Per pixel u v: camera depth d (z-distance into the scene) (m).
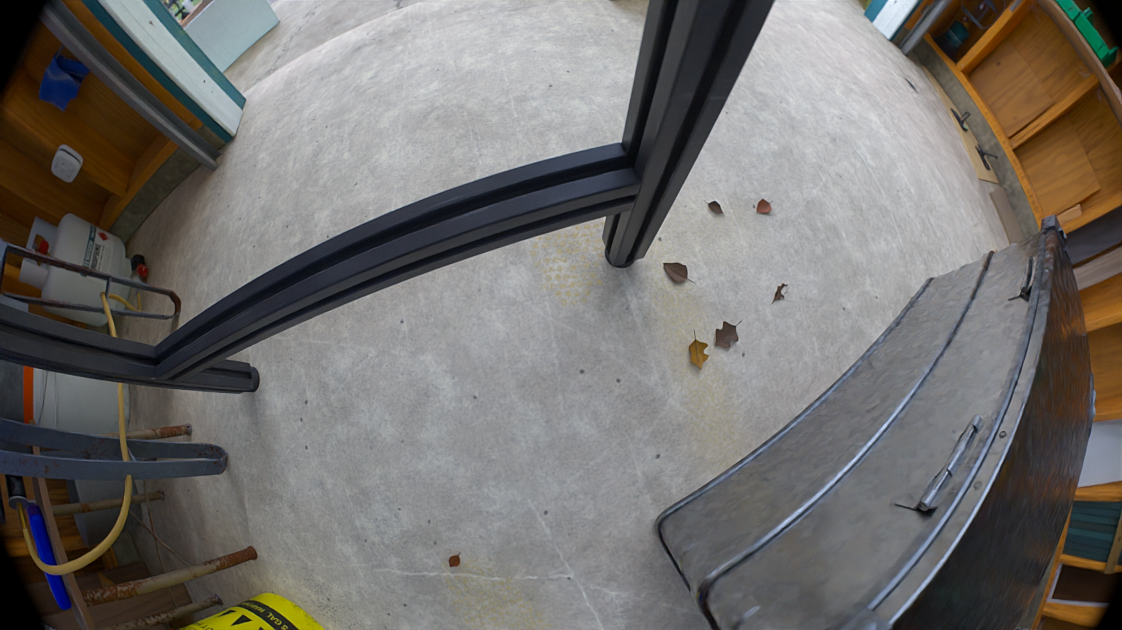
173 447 0.304
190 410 0.422
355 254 0.261
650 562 0.396
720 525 0.307
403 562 0.390
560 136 0.532
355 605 0.365
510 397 0.445
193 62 0.341
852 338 0.462
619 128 0.537
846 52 0.652
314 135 0.550
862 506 0.189
